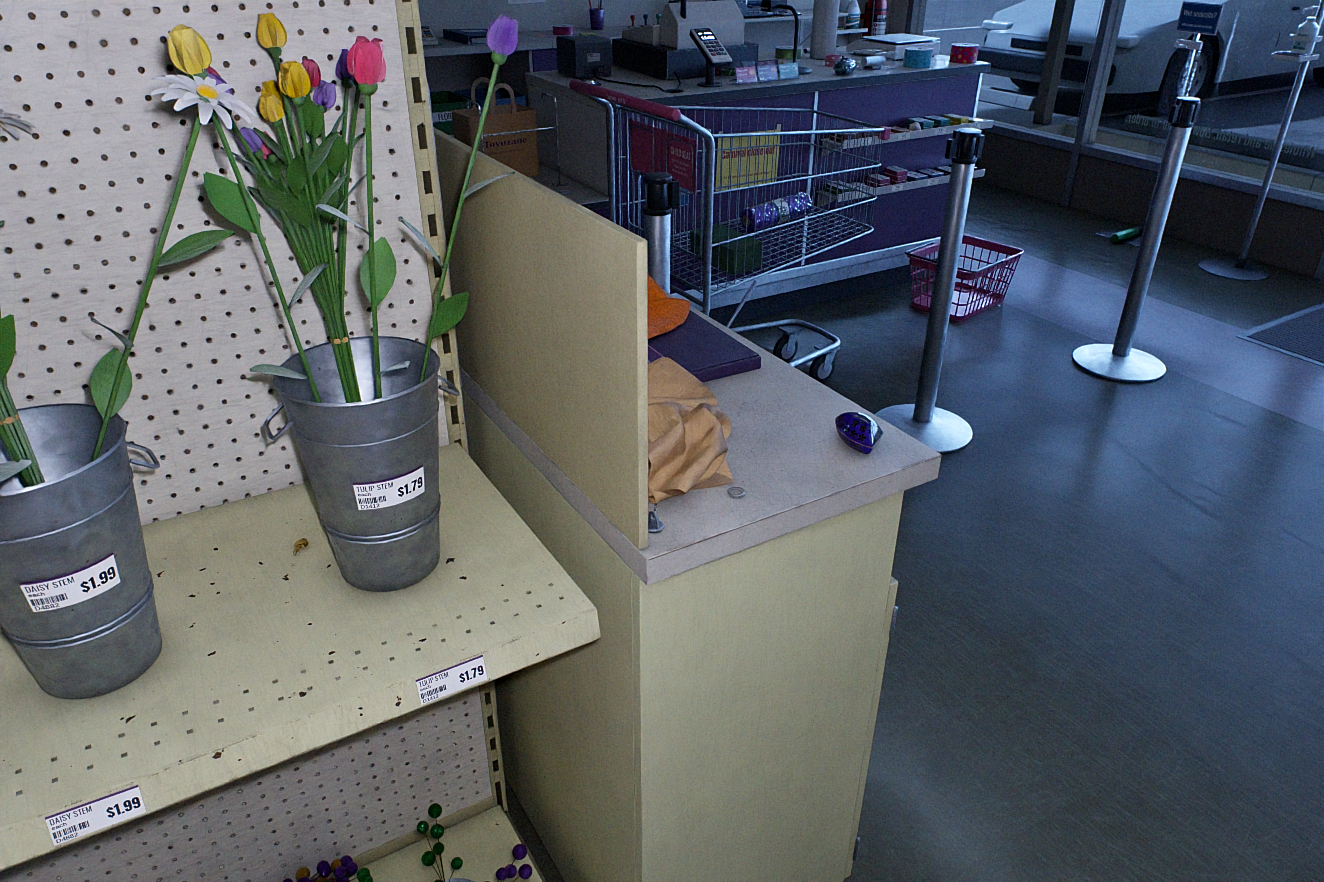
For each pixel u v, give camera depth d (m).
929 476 1.165
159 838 1.287
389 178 1.068
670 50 3.441
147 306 0.999
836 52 4.168
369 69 0.643
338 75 0.944
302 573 1.013
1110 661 2.141
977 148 2.641
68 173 0.909
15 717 0.832
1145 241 3.281
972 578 2.403
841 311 3.977
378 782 1.449
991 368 3.494
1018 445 2.996
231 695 0.857
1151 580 2.399
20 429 0.820
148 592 0.861
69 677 0.831
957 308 3.858
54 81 0.873
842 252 3.961
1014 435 3.053
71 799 0.757
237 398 1.086
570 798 1.441
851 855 1.531
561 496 1.141
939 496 2.735
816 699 1.276
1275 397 3.298
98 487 0.769
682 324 1.462
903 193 3.997
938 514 2.655
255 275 1.038
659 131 2.716
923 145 3.939
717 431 1.081
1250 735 1.951
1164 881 1.658
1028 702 2.030
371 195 0.720
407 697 0.880
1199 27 4.405
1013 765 1.881
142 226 0.961
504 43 0.772
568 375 1.027
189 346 1.034
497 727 1.537
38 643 0.805
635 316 0.857
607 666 1.153
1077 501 2.716
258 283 1.044
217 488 1.119
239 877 1.387
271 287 1.053
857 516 1.149
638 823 1.200
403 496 0.926
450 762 1.510
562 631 0.950
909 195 4.020
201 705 0.846
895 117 3.795
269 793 1.350
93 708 0.842
